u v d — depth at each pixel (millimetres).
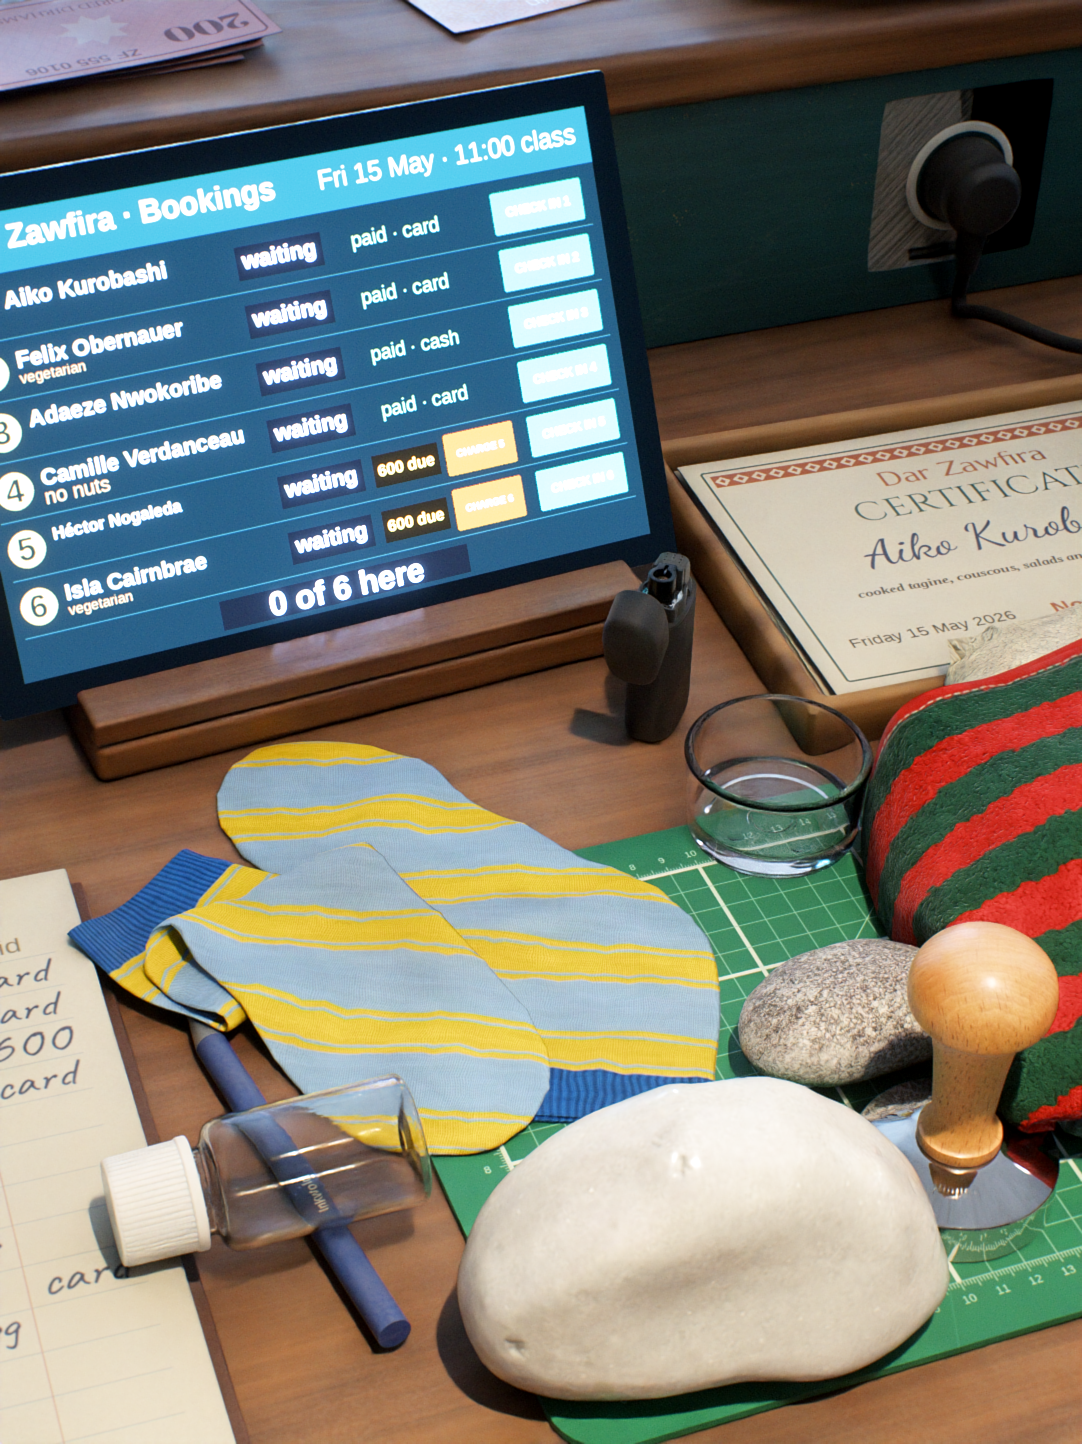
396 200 916
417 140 916
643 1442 696
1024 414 1071
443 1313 731
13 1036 791
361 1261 729
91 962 816
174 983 814
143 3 1050
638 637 864
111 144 982
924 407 1064
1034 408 1077
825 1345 691
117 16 1041
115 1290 718
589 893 853
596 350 952
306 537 923
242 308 902
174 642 912
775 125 1087
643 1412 703
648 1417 701
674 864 871
